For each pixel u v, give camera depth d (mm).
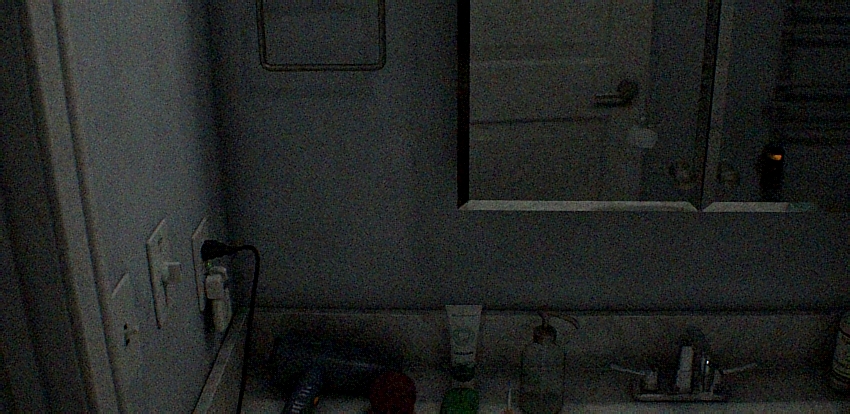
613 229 1461
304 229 1483
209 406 1287
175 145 1202
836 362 1444
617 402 1450
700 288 1495
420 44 1359
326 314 1517
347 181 1448
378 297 1525
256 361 1558
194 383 1288
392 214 1466
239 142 1429
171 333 1186
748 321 1491
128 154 1028
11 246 827
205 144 1345
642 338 1511
